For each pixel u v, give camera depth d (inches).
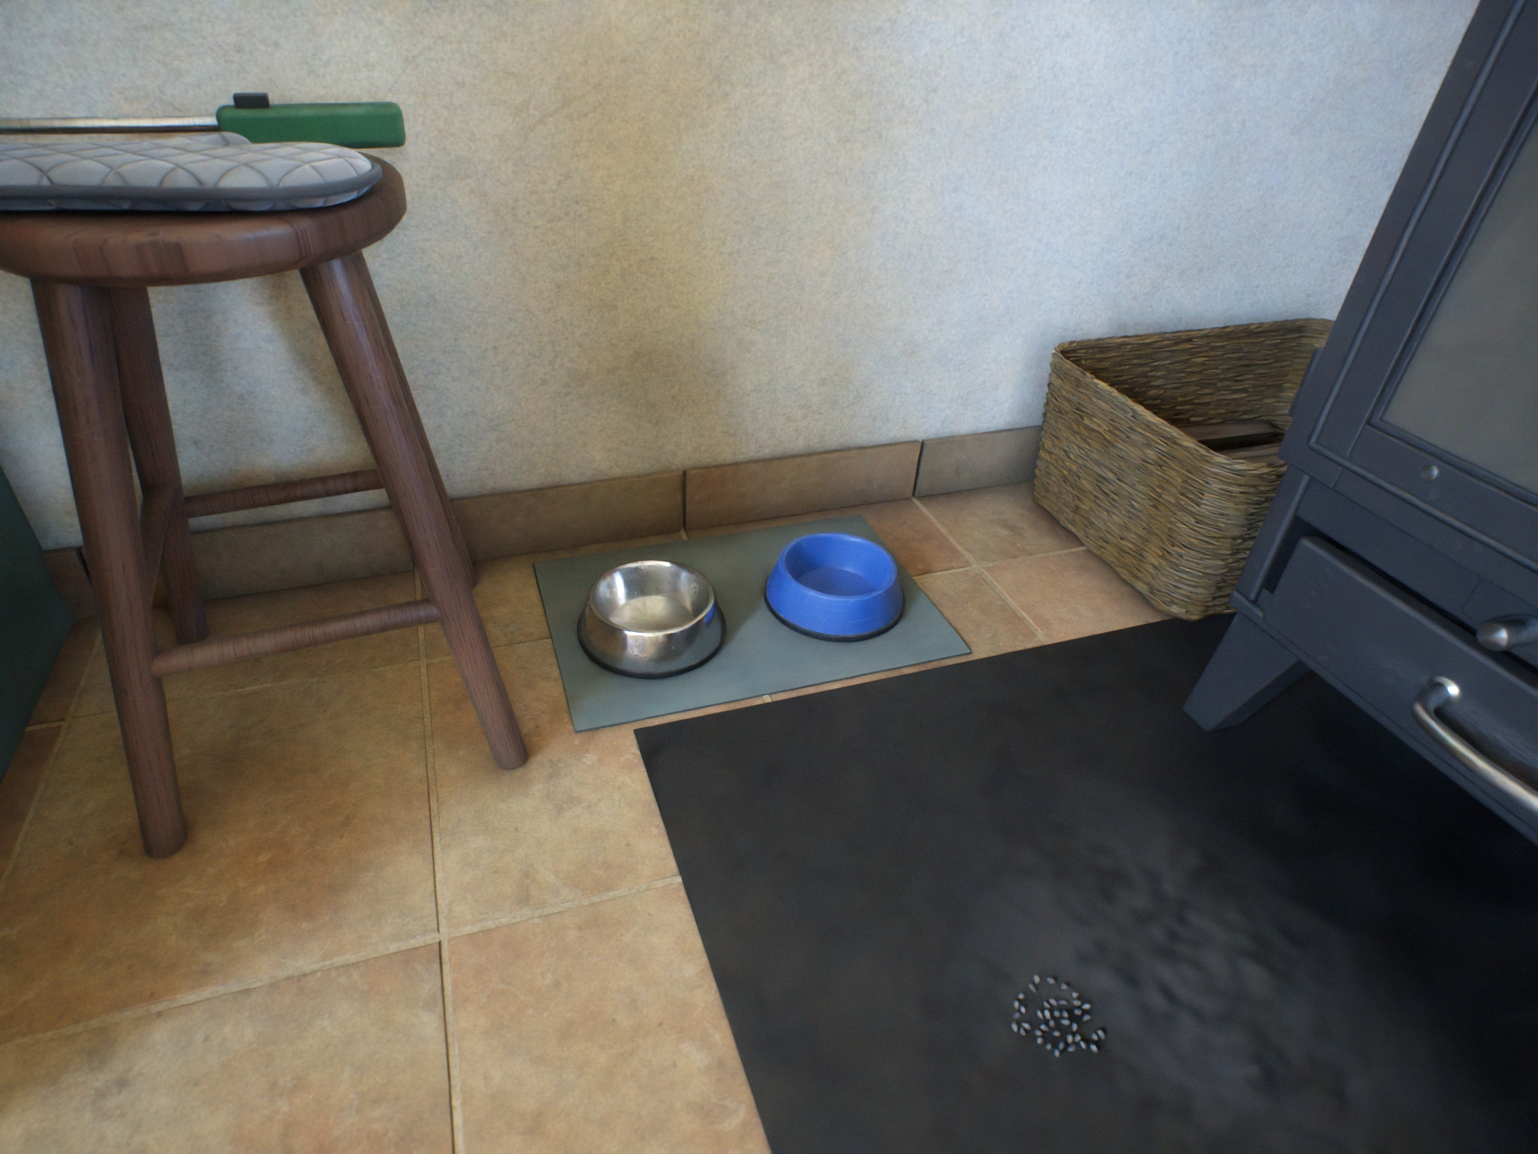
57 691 32.21
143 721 24.68
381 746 30.63
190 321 31.18
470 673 27.92
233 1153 20.33
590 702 32.58
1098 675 34.69
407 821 28.09
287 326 32.25
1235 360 46.08
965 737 31.78
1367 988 24.42
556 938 24.99
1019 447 45.71
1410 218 21.25
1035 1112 21.53
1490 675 21.71
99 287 20.57
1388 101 41.42
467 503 37.96
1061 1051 22.69
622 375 37.33
